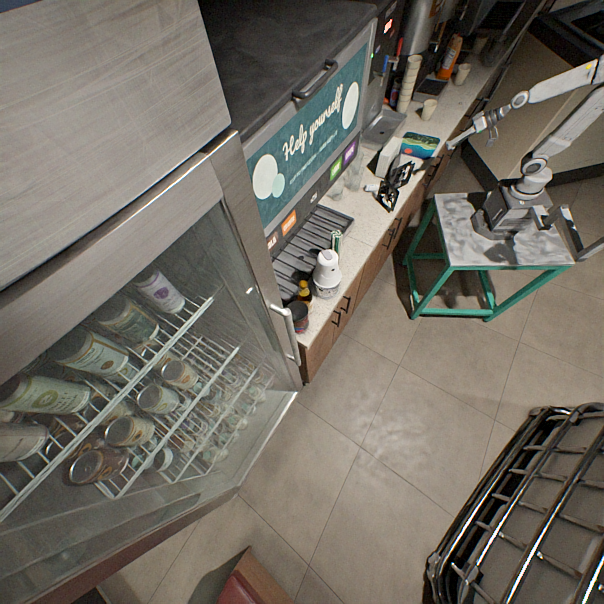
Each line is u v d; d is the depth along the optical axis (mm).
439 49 1870
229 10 795
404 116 1717
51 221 238
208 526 1560
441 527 1503
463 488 1572
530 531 1157
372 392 1830
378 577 1432
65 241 251
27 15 191
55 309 264
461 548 1374
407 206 1758
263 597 1228
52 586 494
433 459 1638
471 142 2750
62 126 219
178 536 1553
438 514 1526
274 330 800
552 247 1457
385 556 1462
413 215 2335
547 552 1051
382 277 2266
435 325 2034
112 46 224
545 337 1950
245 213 425
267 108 576
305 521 1539
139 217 286
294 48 684
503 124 2396
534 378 1826
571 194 2551
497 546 1224
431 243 2404
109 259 281
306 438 1723
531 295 2107
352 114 888
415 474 1608
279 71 640
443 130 1676
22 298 241
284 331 875
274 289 652
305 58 659
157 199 293
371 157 1613
